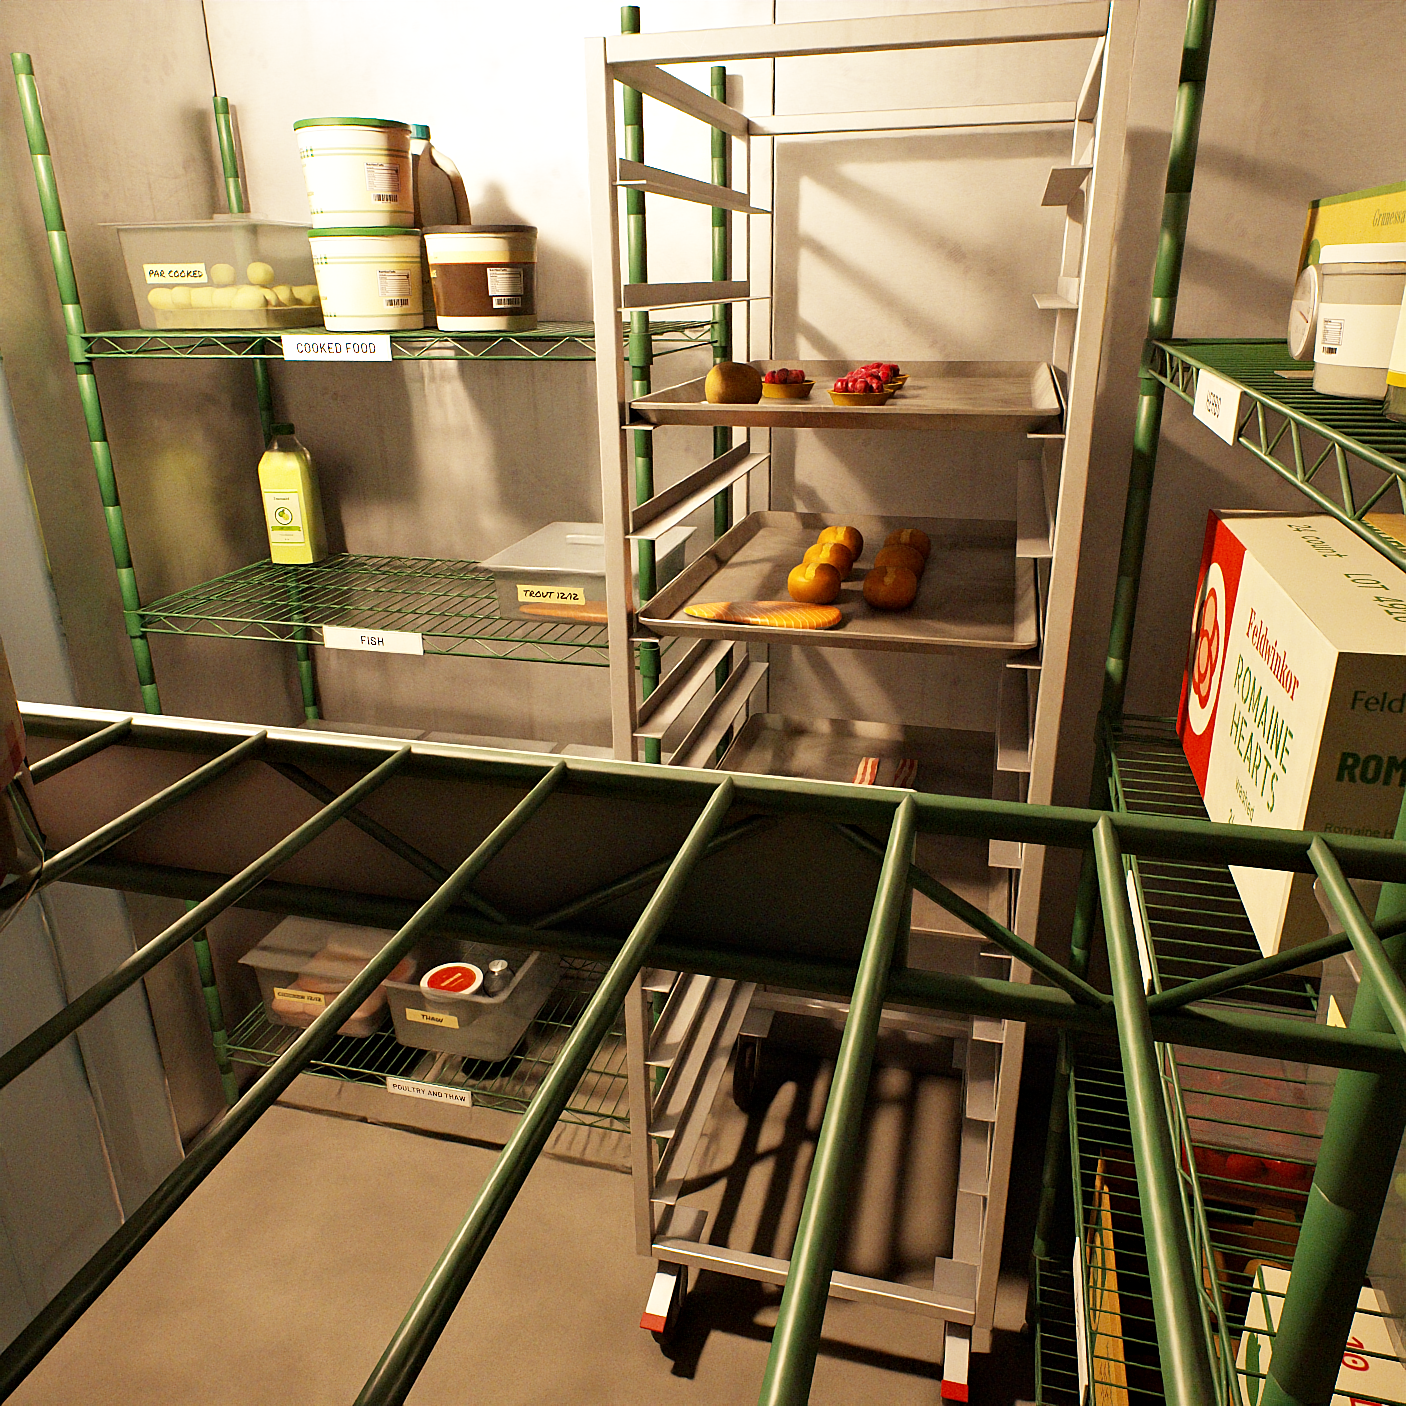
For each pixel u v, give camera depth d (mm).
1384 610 832
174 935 126
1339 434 493
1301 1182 1186
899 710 2032
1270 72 1559
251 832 195
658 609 1373
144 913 1956
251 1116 99
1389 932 144
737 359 1794
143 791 198
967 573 1575
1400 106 1534
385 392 2074
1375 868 141
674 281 1868
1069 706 1948
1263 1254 605
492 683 2235
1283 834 145
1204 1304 609
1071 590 1165
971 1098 1465
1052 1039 2189
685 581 1488
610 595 1303
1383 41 1514
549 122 1831
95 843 148
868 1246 1878
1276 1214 1488
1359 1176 408
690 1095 1815
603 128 1124
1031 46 1621
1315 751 778
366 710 2338
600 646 1623
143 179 1817
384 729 2343
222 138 1941
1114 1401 1237
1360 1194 410
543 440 2027
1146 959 867
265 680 2231
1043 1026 2184
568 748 2243
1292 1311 444
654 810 172
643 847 175
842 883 168
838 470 1908
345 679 2324
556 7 1767
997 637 1297
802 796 159
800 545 1752
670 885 134
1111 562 1845
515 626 2176
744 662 1945
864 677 2027
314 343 1567
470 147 1878
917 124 1611
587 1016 111
